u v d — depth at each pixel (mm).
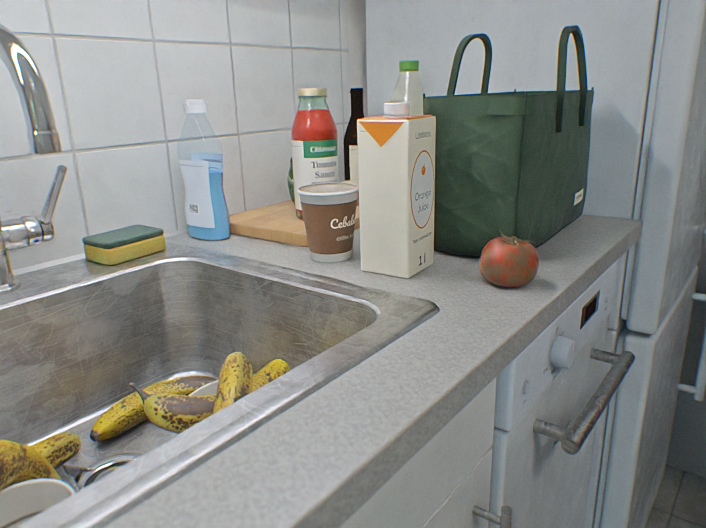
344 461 349
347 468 343
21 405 650
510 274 613
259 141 1039
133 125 838
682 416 1635
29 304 646
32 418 661
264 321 715
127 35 807
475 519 638
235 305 745
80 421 704
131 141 839
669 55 868
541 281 655
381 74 1197
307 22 1086
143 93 842
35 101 477
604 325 951
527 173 686
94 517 303
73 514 308
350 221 740
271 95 1044
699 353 1563
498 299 604
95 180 806
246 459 354
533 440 728
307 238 761
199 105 828
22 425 653
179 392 715
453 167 722
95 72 780
